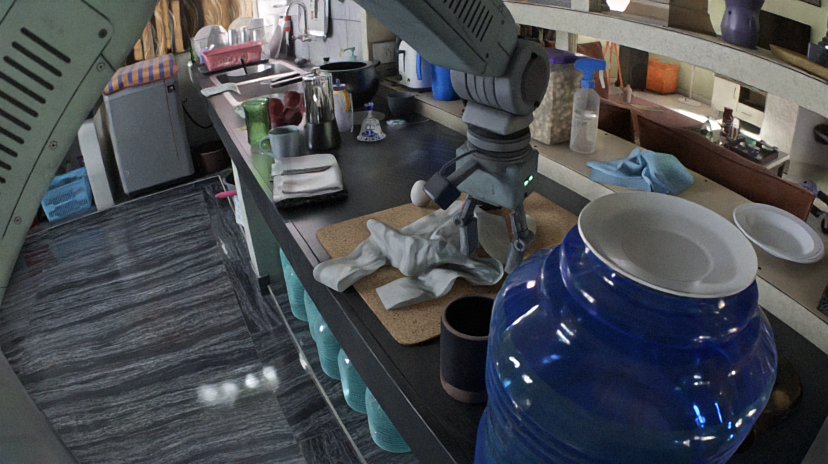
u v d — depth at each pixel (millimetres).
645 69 5318
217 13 3224
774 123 3347
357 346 699
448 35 318
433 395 569
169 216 2813
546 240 858
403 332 663
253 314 1987
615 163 1053
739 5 586
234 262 2338
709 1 4551
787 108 3088
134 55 3042
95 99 177
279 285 2080
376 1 290
